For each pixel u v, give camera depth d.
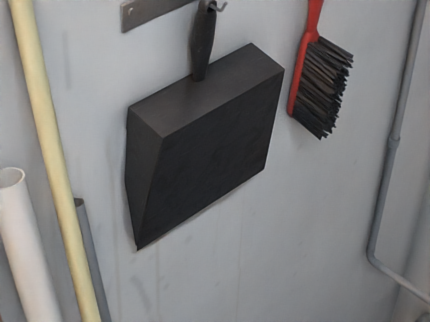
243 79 1.098
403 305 2.122
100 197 1.095
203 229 1.310
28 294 0.987
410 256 2.027
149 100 1.049
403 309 2.129
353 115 1.475
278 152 1.356
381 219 1.795
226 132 1.118
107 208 1.117
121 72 1.008
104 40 0.962
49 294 0.998
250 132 1.169
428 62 1.586
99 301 1.120
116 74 1.004
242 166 1.219
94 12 0.930
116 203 1.125
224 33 1.110
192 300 1.395
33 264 0.966
